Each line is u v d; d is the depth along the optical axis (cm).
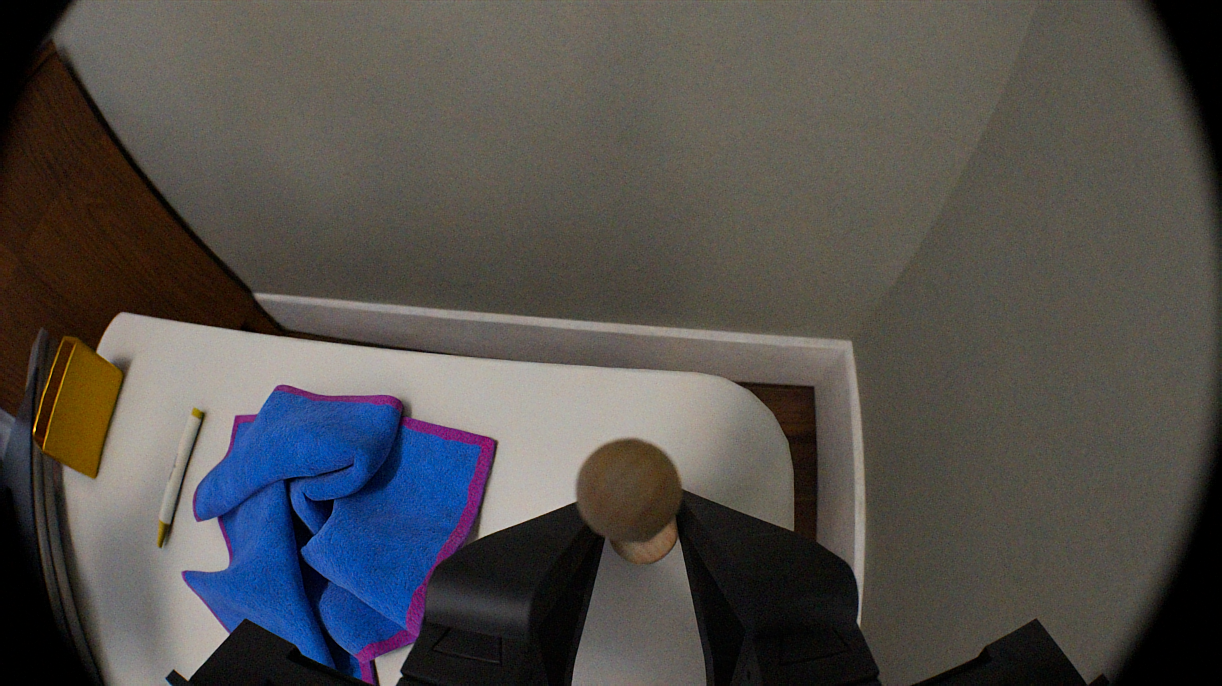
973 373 26.8
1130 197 9.8
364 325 72.5
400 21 25.8
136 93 27.4
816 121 29.1
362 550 11.4
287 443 12.9
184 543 12.9
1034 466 17.4
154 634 9.4
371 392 17.3
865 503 43.0
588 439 15.5
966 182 27.9
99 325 34.5
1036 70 15.9
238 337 19.9
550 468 15.0
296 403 15.0
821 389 62.3
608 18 25.1
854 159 31.1
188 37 23.1
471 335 68.1
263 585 9.8
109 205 34.4
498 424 16.1
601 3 24.2
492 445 15.4
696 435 15.1
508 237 47.7
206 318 59.5
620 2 24.0
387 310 66.3
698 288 50.7
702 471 14.4
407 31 26.6
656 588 12.3
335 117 34.3
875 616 32.6
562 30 26.3
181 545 12.8
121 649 7.7
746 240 42.4
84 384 14.9
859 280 44.1
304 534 12.9
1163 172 6.8
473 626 5.7
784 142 31.5
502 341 68.1
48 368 20.3
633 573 12.7
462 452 15.2
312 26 25.3
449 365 17.7
